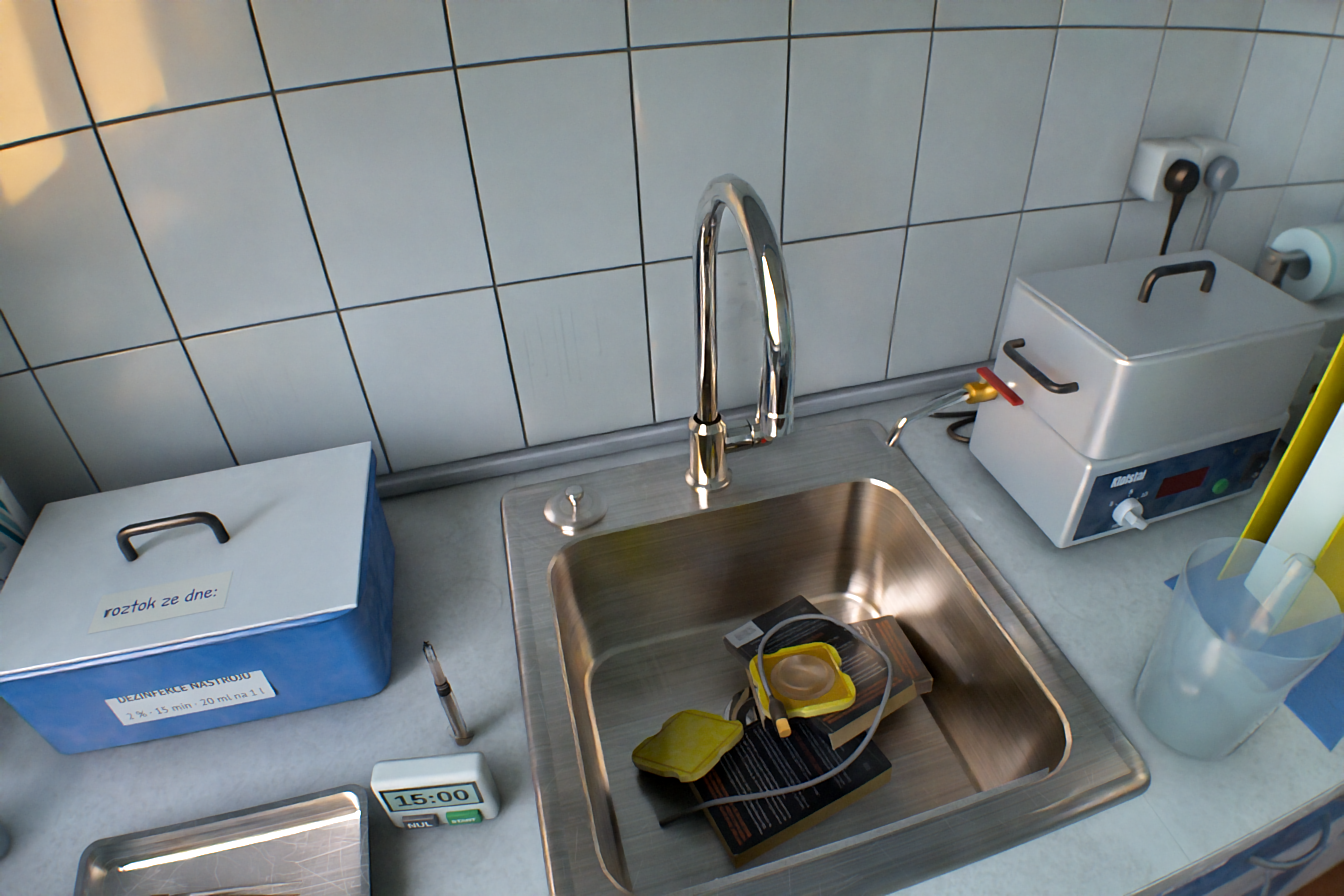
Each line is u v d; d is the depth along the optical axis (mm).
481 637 676
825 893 492
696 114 692
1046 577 713
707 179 731
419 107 623
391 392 768
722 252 786
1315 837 816
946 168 795
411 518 803
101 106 547
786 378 531
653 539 799
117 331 651
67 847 510
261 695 585
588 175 697
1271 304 670
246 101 580
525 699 621
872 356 916
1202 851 497
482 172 669
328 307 699
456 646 669
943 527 768
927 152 778
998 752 686
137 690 548
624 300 782
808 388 918
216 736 595
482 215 696
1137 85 797
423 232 685
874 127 747
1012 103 771
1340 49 839
